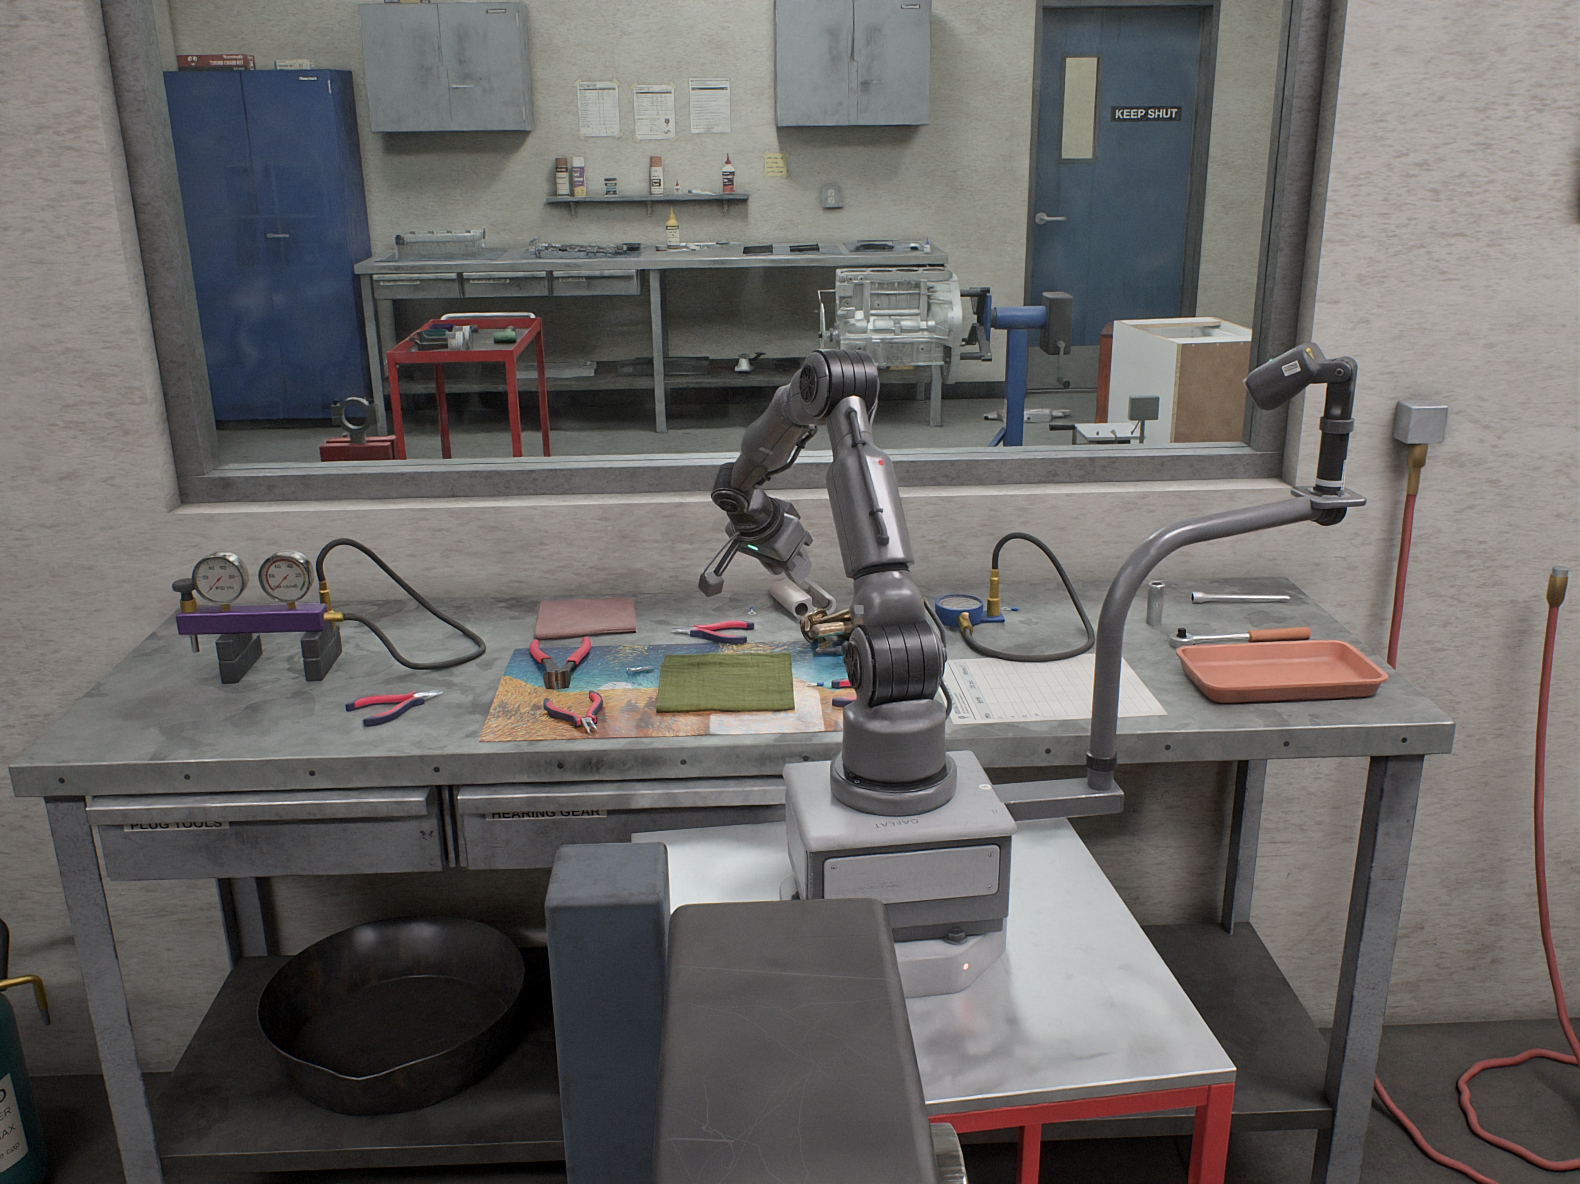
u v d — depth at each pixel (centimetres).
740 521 175.8
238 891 238.2
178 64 708.2
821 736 175.8
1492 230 215.0
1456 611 236.0
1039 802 141.5
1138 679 191.5
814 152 768.4
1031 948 147.2
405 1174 229.9
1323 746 177.7
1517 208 214.1
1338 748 177.9
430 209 769.4
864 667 135.9
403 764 172.9
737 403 812.4
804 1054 39.1
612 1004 48.2
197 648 195.9
